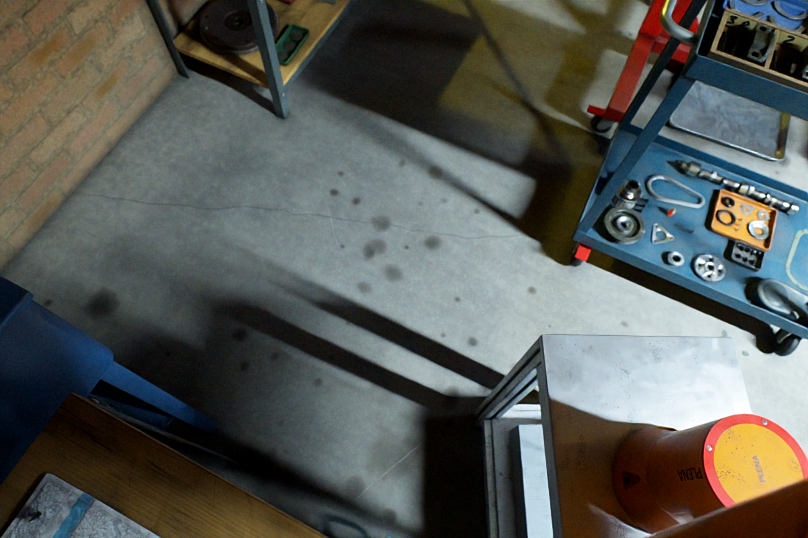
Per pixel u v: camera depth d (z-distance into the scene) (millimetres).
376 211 1747
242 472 1405
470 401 1498
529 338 1580
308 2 1945
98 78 1652
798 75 954
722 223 1591
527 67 2030
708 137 1881
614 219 1569
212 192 1760
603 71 2032
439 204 1765
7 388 689
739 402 819
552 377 828
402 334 1575
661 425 802
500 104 1950
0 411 695
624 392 821
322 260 1668
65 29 1480
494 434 1318
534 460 1199
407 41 2069
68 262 1642
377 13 2129
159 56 1845
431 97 1955
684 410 812
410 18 2122
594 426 799
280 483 1396
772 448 586
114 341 1542
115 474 655
